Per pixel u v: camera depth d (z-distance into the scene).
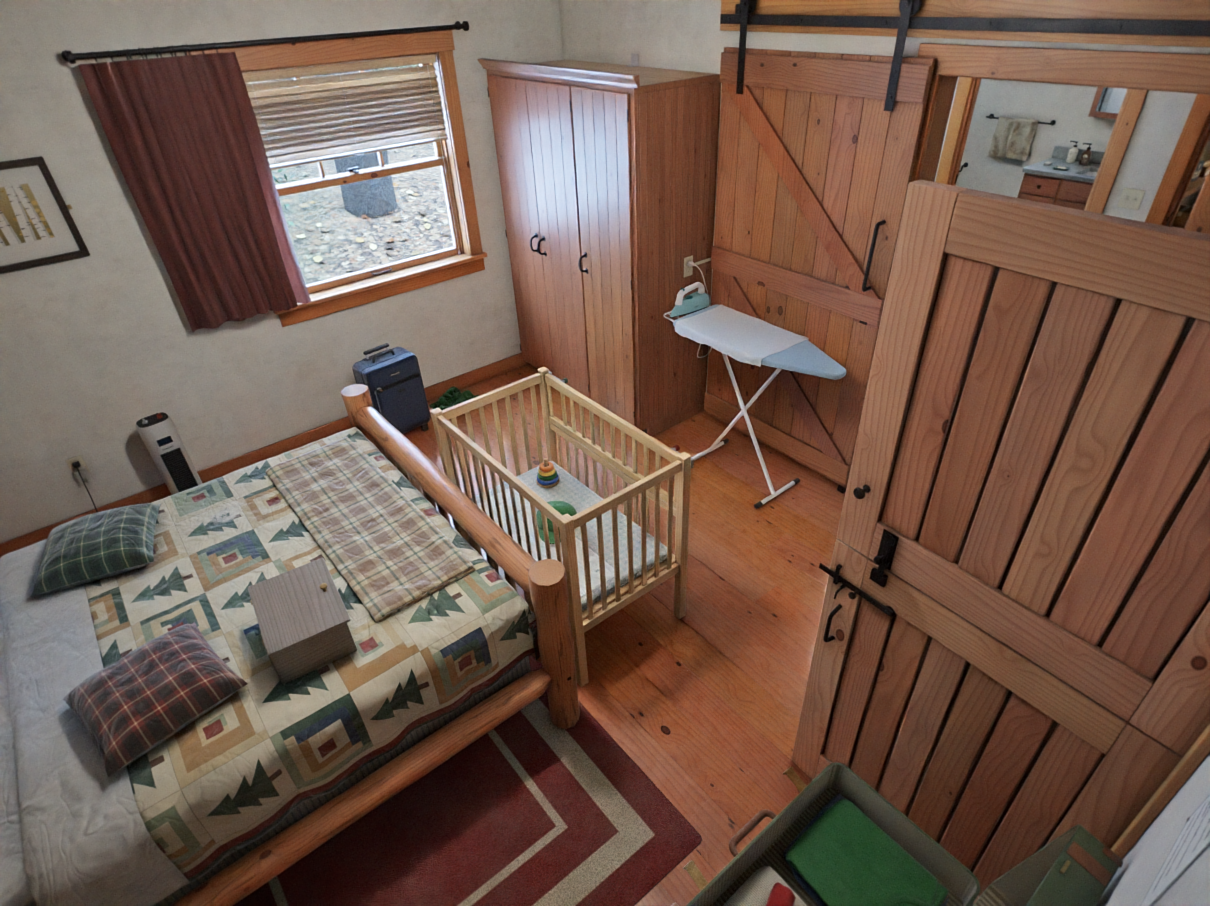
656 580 2.873
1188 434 1.149
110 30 3.002
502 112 4.045
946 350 1.440
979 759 1.813
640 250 3.630
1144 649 1.344
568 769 2.555
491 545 2.510
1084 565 1.377
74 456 3.615
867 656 2.002
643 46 3.812
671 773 2.534
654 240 3.658
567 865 2.281
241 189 3.467
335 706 2.055
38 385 3.386
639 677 2.883
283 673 2.074
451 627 2.267
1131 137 4.067
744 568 3.384
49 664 2.187
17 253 3.118
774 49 3.201
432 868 2.288
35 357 3.330
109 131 3.088
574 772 2.545
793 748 2.598
